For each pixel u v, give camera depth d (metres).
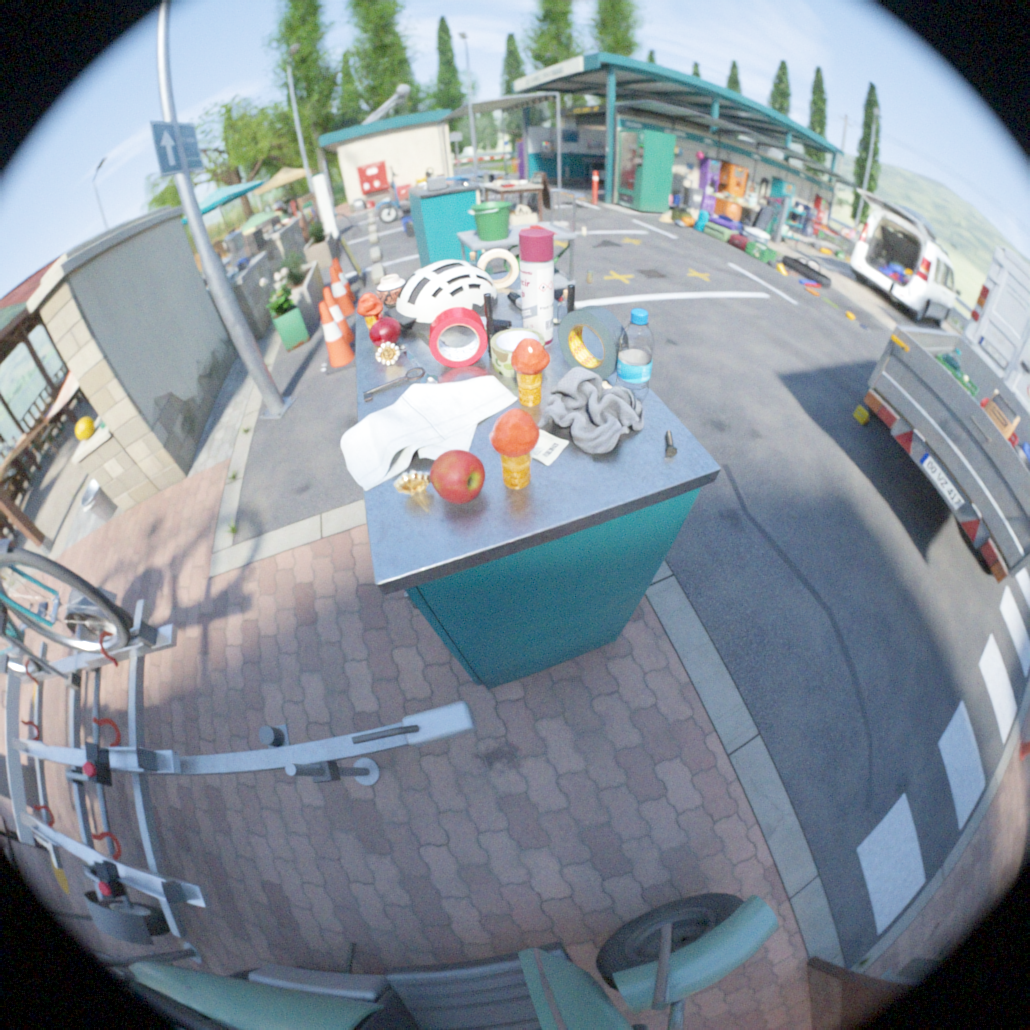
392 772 1.008
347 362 2.424
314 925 0.609
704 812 0.869
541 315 0.673
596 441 0.534
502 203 2.200
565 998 0.271
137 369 1.385
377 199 8.660
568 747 1.054
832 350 2.557
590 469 0.530
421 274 0.772
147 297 1.410
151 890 0.298
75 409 3.509
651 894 0.719
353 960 0.538
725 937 0.369
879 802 0.692
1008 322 1.287
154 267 1.427
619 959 0.459
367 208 8.742
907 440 1.229
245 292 2.617
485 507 0.499
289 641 1.279
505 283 0.940
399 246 4.542
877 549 1.364
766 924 0.361
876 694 0.970
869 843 0.597
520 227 2.522
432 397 0.622
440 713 0.841
